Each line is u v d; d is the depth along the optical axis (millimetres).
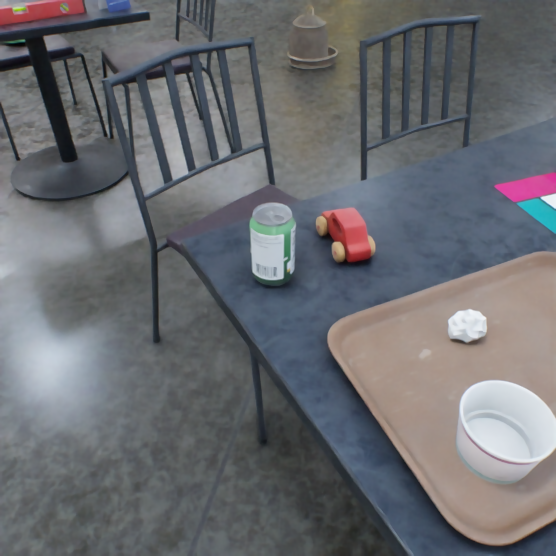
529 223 901
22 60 2399
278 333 708
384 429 572
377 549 1199
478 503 527
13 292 1859
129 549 1201
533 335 699
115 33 4154
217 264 819
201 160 2584
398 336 699
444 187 990
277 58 3704
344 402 623
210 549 1200
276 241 715
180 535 1224
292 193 2352
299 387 640
